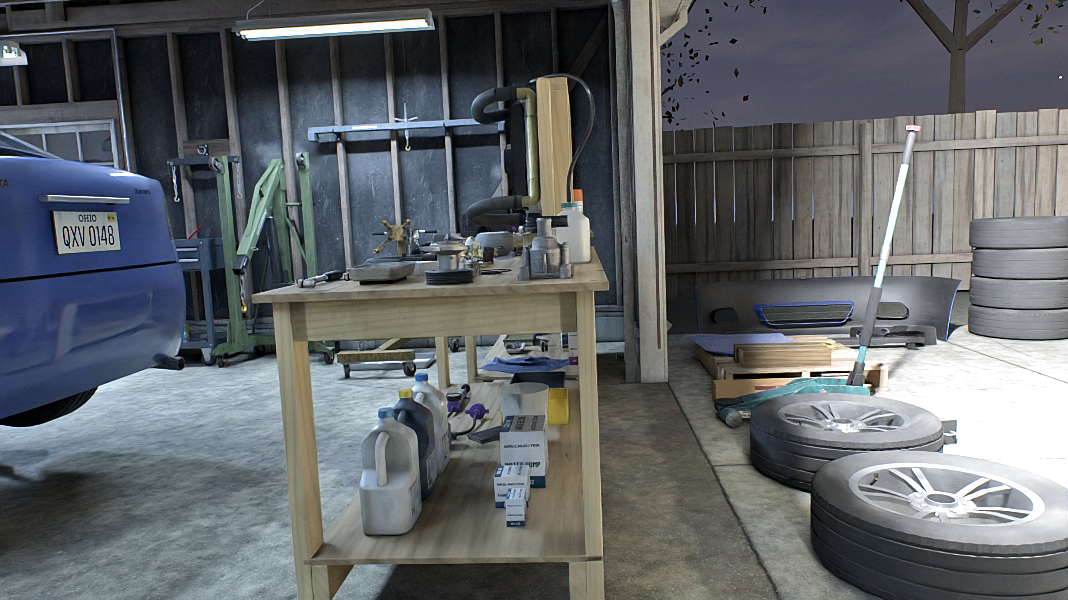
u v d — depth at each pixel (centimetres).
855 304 532.2
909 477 207.4
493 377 344.6
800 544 202.7
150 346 270.7
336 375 464.0
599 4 515.4
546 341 403.8
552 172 218.8
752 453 262.8
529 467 198.8
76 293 229.2
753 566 191.4
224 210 501.8
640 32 384.5
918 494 193.8
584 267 191.6
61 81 555.4
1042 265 468.3
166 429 352.5
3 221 207.0
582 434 155.2
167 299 280.7
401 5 522.8
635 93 388.3
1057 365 404.1
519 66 532.5
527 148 232.8
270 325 558.5
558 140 226.9
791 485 244.1
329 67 541.3
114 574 202.9
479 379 345.2
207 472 286.2
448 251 155.3
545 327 153.1
